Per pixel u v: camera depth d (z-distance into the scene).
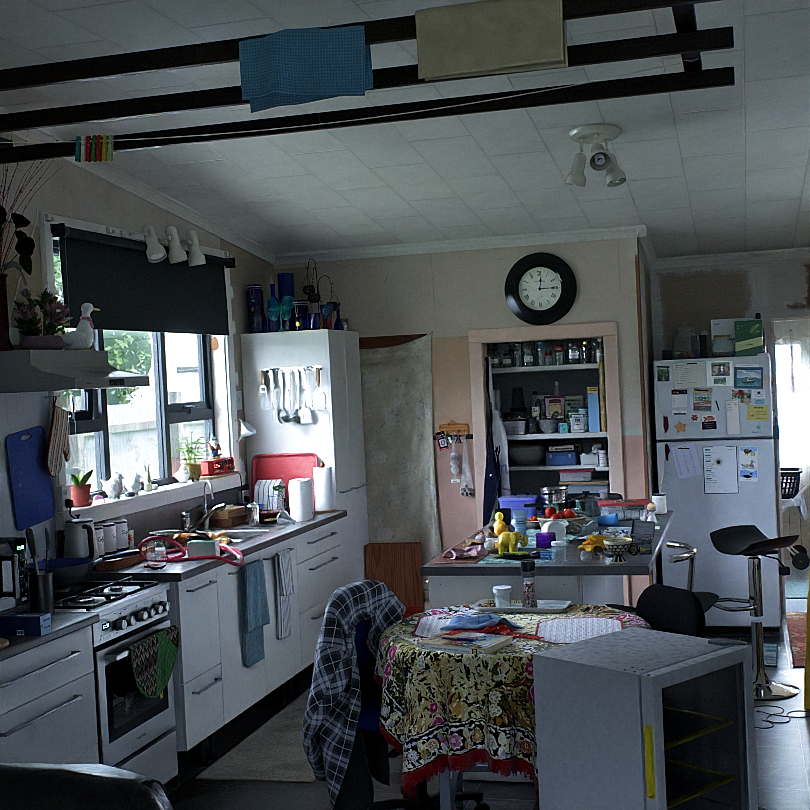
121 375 4.976
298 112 5.084
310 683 6.843
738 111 5.169
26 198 5.196
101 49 4.191
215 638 5.425
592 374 8.188
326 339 7.203
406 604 7.615
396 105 3.246
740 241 7.728
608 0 2.345
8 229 5.059
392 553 7.628
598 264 7.359
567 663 3.548
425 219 6.997
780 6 4.069
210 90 2.981
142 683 4.651
